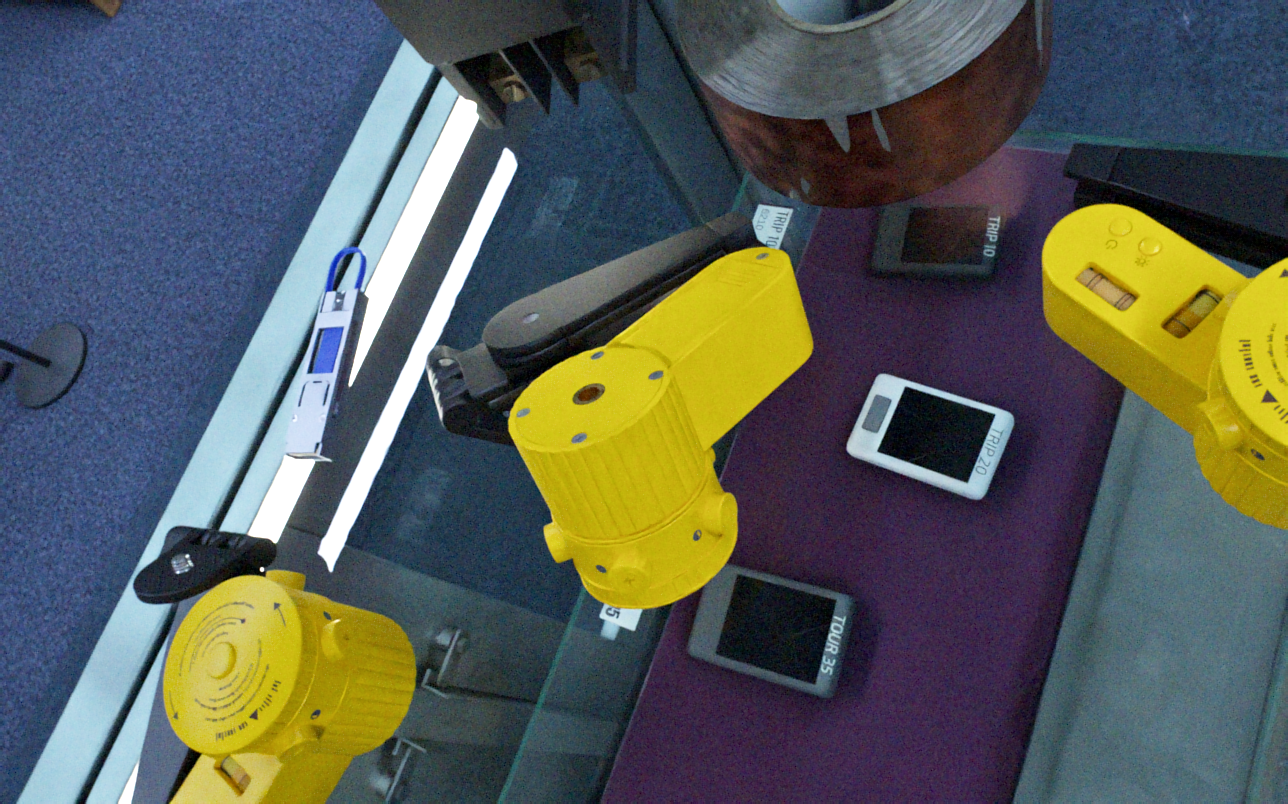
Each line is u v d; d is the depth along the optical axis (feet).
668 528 0.858
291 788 0.998
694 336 0.883
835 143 0.968
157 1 8.059
